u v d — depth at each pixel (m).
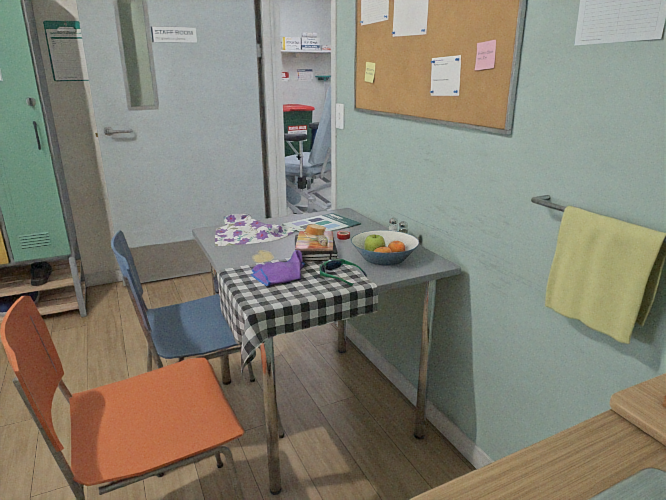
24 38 2.244
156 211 3.111
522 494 0.548
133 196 3.021
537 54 1.234
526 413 1.472
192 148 3.080
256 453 1.800
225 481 1.676
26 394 0.957
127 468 1.145
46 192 2.491
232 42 2.976
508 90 1.324
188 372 1.505
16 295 2.867
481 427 1.683
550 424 1.390
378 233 1.760
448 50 1.518
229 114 3.109
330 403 2.073
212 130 3.096
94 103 2.765
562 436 0.636
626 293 1.035
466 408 1.745
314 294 1.399
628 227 1.014
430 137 1.690
